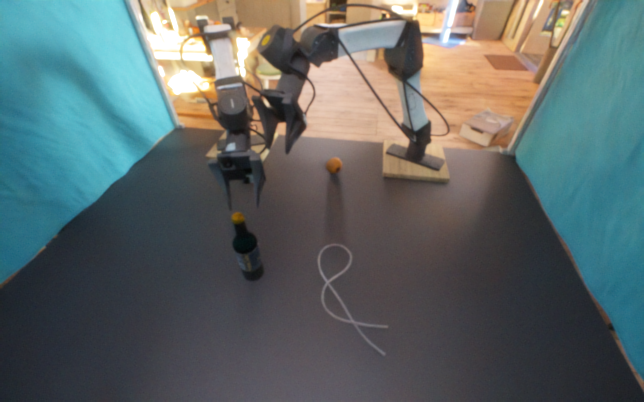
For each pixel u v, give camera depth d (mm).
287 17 4194
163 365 560
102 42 882
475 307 636
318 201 896
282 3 4086
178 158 1081
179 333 604
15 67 672
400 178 973
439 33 5615
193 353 575
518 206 866
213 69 4035
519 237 779
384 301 650
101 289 683
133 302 657
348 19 5431
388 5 5522
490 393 518
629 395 512
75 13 792
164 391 528
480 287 672
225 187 625
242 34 2648
